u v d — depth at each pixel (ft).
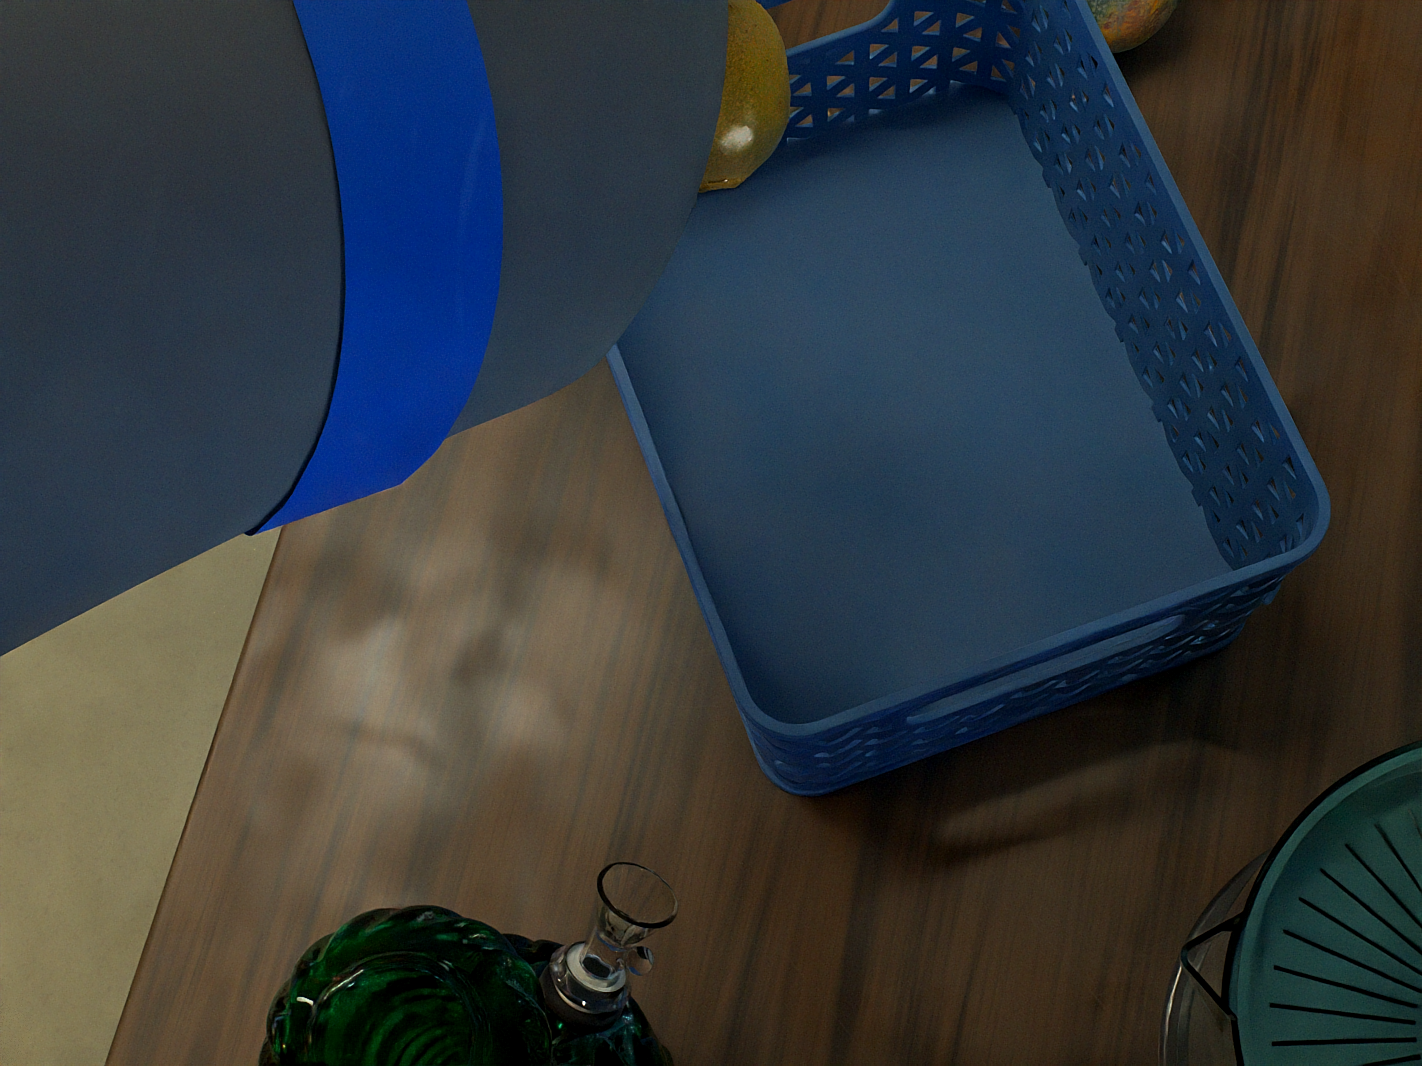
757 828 2.587
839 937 2.538
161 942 2.581
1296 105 2.878
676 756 2.623
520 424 2.784
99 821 5.182
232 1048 2.534
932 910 2.543
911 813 2.583
